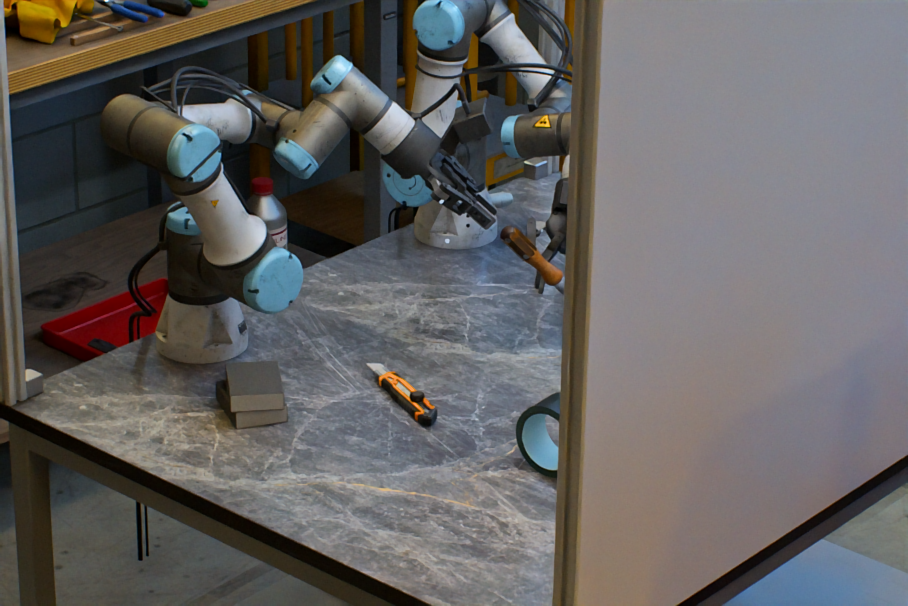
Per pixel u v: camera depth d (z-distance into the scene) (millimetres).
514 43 3707
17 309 3324
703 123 2683
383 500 3151
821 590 3885
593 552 2761
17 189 5124
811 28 2795
